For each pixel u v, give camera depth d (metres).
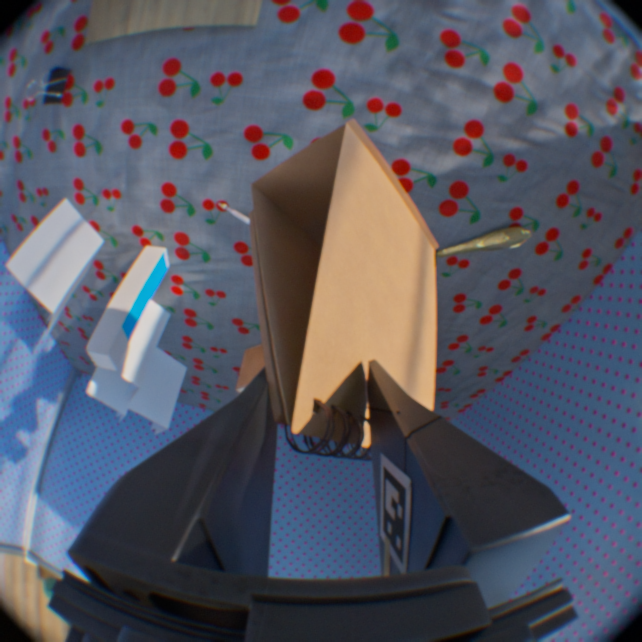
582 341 0.422
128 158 0.308
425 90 0.242
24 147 0.257
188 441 0.059
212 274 0.458
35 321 0.576
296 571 0.630
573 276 0.393
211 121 0.281
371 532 0.736
